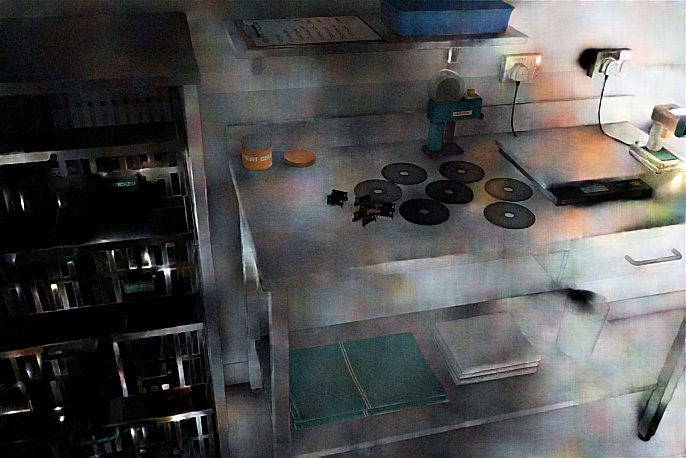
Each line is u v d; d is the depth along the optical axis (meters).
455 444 2.111
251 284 2.012
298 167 1.766
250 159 1.718
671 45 2.024
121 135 1.609
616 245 1.603
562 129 2.047
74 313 1.888
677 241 1.655
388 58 1.798
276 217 1.547
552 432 2.166
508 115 1.982
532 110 1.995
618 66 1.980
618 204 1.655
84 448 1.780
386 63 1.805
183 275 1.544
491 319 2.149
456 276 2.309
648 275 2.583
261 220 1.533
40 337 1.799
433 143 1.836
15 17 1.494
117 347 1.544
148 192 1.377
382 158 1.831
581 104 2.032
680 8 1.961
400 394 1.950
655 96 2.115
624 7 1.909
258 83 1.738
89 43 1.351
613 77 2.031
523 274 2.394
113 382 1.597
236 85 1.725
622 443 2.138
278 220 1.536
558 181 1.651
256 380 2.237
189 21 1.607
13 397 1.534
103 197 1.353
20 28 1.423
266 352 2.092
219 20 1.625
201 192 1.373
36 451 1.760
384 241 1.475
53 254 1.365
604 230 1.547
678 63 2.068
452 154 1.858
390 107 1.881
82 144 1.560
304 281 1.369
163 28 1.460
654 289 2.640
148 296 1.493
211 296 1.524
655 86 2.093
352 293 2.223
